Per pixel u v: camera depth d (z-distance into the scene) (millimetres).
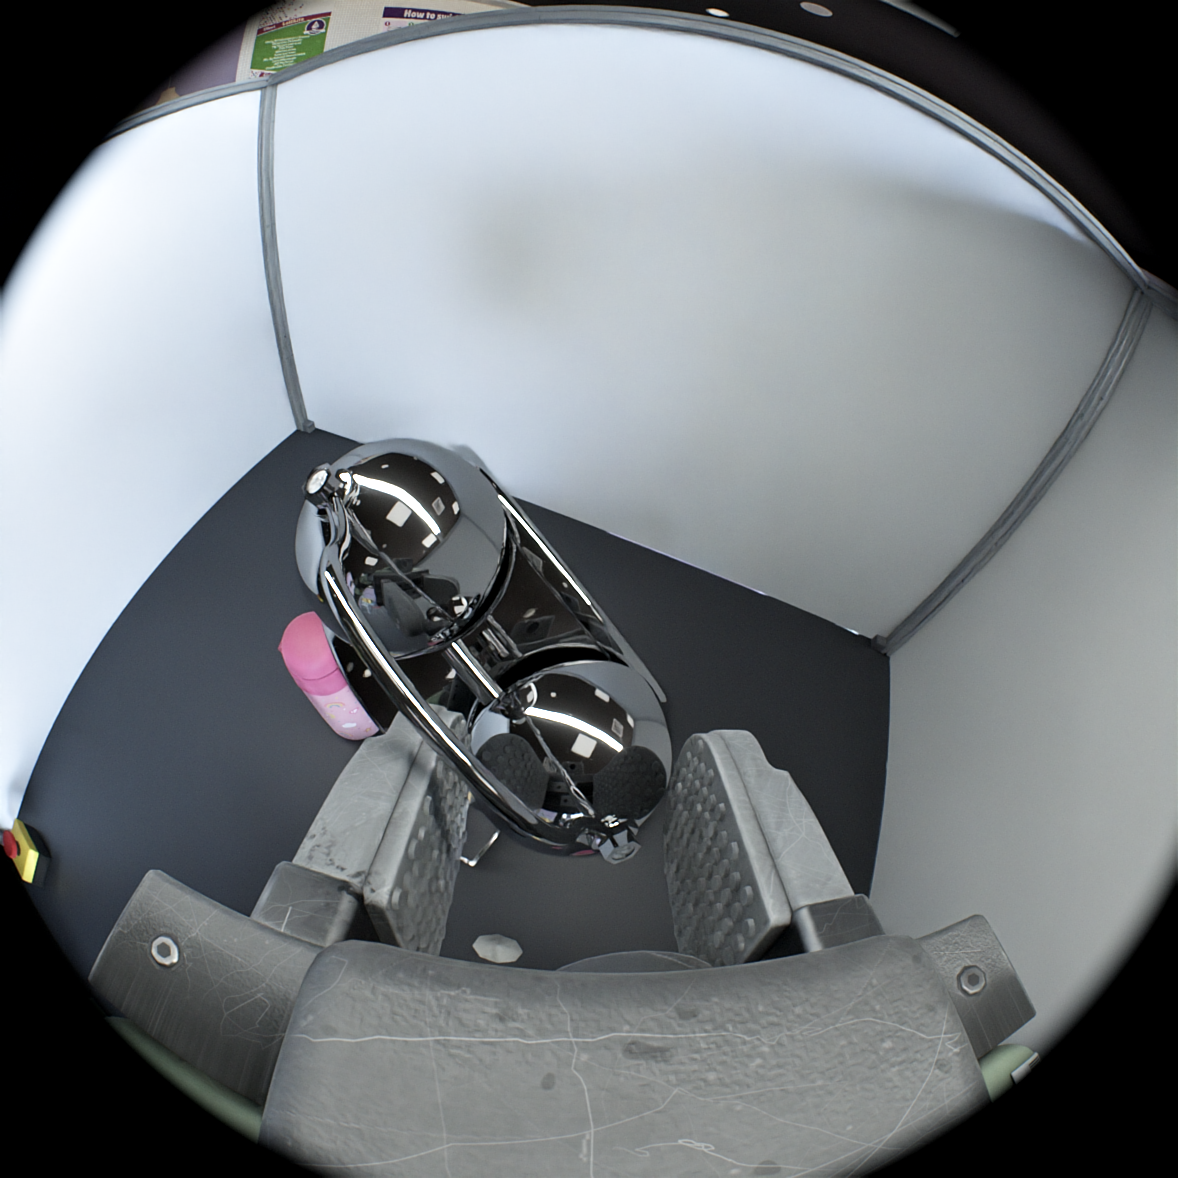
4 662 227
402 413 674
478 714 109
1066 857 181
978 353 326
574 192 368
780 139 264
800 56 181
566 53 242
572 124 308
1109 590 237
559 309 478
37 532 279
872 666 632
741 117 260
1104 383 239
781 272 366
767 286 382
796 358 425
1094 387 257
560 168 350
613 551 688
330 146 353
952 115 155
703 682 580
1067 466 324
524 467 674
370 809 53
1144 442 193
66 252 154
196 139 227
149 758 372
